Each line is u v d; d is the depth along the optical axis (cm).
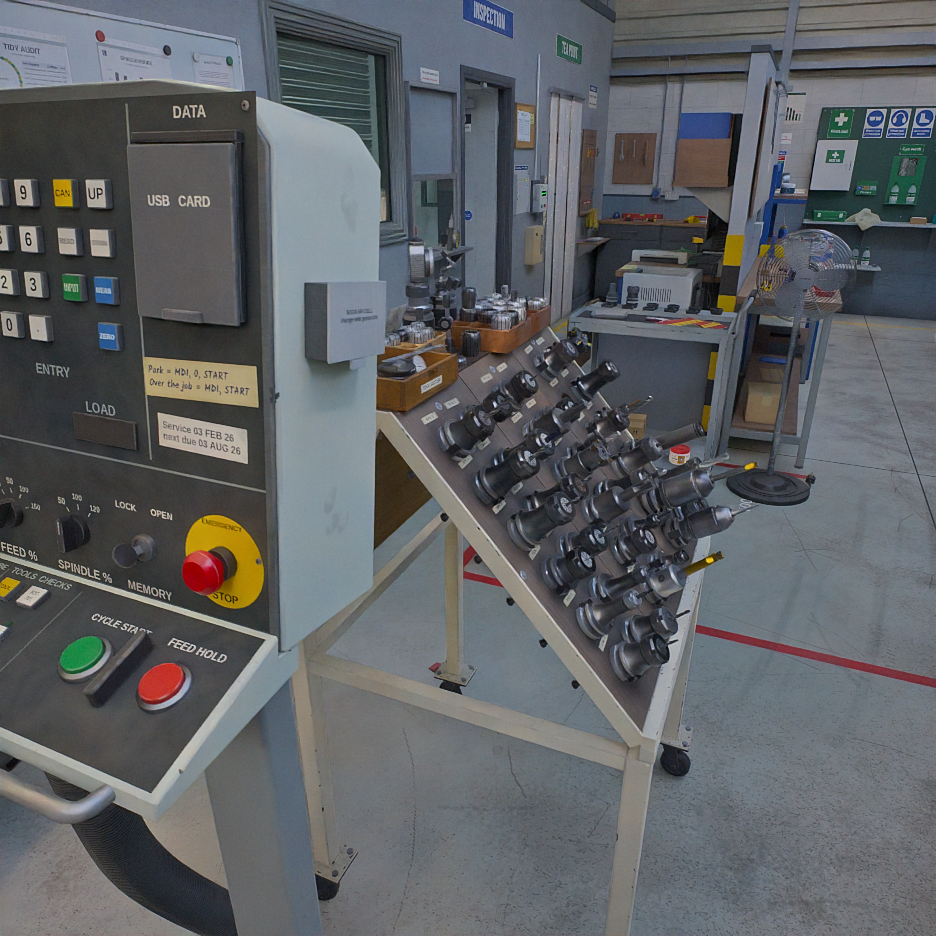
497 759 203.4
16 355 70.4
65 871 171.2
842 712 219.8
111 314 64.1
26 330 69.0
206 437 63.0
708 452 337.5
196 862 173.6
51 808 53.3
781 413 355.2
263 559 63.8
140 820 100.4
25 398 71.4
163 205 56.9
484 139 546.3
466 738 210.8
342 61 363.6
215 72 267.5
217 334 59.8
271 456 60.7
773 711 220.4
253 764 76.4
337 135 64.4
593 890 166.8
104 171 60.5
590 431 153.5
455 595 204.3
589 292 831.6
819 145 707.8
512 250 584.8
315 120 62.3
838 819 184.3
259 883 85.2
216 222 55.3
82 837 94.1
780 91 361.2
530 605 109.4
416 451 107.4
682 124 356.8
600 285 812.0
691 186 361.4
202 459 63.8
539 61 567.8
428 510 345.7
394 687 128.7
